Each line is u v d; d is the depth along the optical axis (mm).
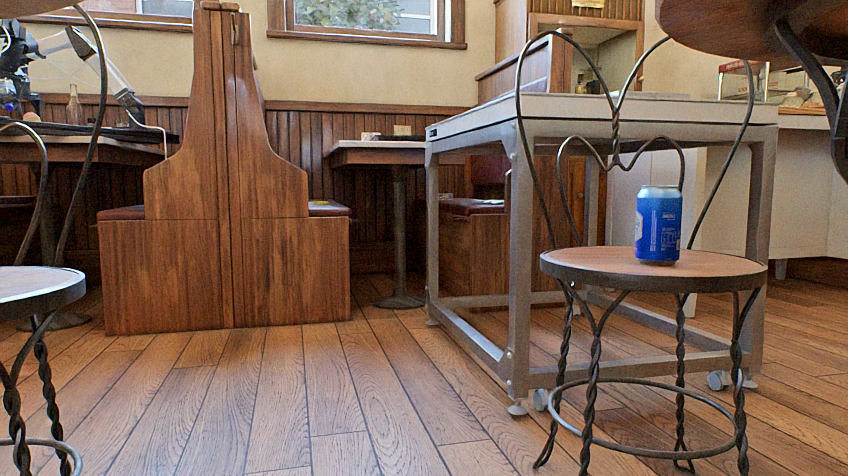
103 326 2166
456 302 2153
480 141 1490
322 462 1121
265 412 1363
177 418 1329
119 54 2934
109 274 1996
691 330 1695
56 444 806
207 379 1589
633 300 2627
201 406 1399
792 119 2331
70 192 2944
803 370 1661
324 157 3200
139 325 2041
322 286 2197
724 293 2787
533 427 1279
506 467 1101
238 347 1893
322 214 2202
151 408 1387
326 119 3238
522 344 1300
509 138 1284
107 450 1172
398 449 1175
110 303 2008
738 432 801
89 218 2980
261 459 1134
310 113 3213
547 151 2179
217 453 1159
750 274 746
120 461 1126
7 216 2363
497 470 1090
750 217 1460
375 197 3364
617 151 1067
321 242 2177
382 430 1265
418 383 1557
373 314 2357
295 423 1301
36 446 1190
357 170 3317
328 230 2178
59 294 647
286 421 1312
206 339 1988
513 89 2767
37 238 2655
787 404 1409
